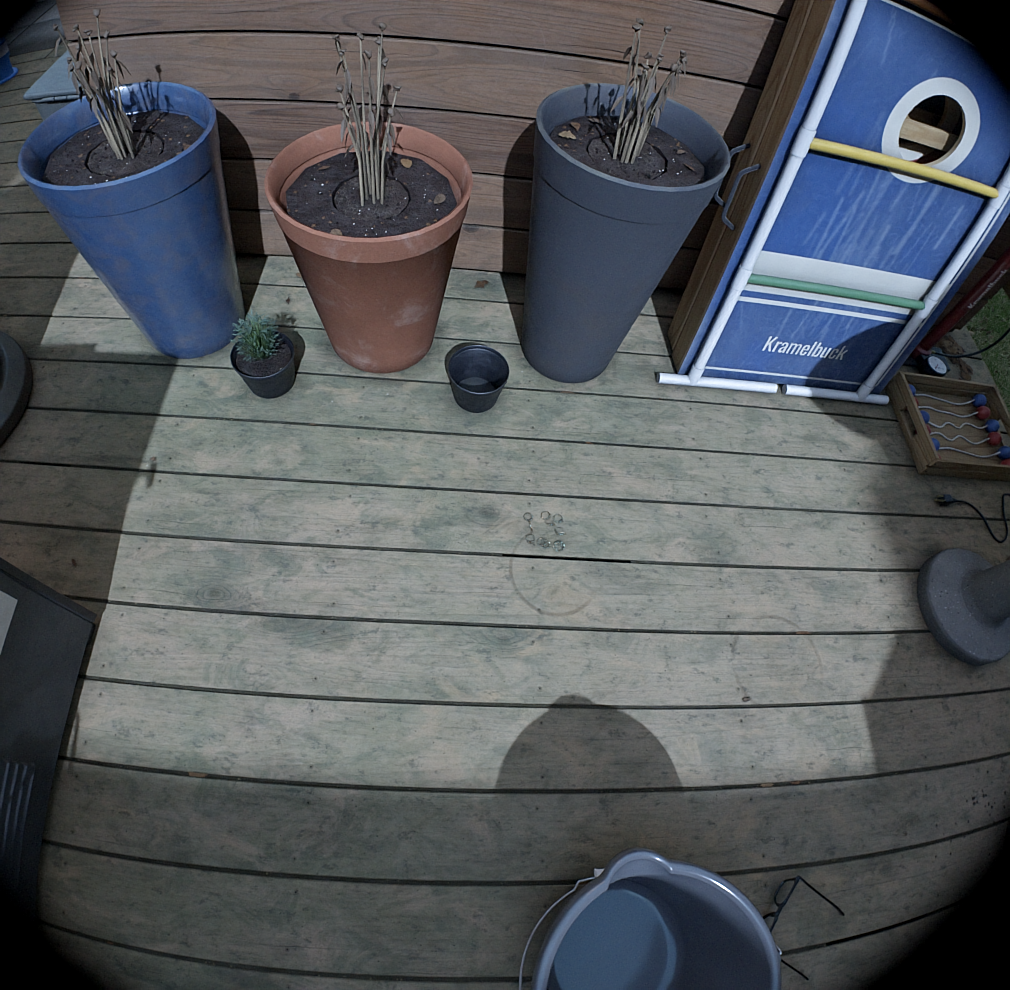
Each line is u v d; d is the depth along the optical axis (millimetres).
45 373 1274
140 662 987
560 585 1141
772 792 977
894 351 1328
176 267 1075
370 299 1097
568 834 920
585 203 931
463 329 1461
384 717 988
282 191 1077
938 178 983
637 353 1482
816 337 1337
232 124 1167
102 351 1322
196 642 1017
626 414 1373
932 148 1027
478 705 1017
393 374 1367
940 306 1248
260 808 894
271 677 1001
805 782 993
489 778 955
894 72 860
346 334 1227
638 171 985
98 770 888
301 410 1290
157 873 823
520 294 1544
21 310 1366
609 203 910
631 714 1030
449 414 1324
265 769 925
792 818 955
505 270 1531
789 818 955
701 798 964
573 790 960
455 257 1495
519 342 1458
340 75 1082
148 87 1033
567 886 880
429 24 998
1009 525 1327
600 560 1192
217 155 1013
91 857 818
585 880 812
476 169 1272
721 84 1075
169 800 881
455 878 872
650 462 1311
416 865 876
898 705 1074
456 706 1010
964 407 1507
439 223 988
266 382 1227
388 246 968
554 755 983
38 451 1172
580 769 975
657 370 1455
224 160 1245
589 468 1287
